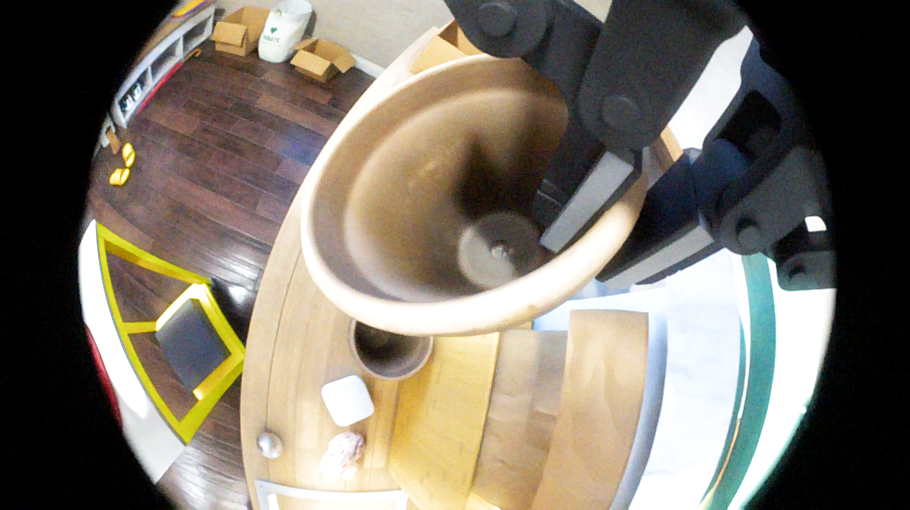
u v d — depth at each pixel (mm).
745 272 106
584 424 93
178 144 517
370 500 241
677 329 102
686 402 76
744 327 99
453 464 202
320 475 218
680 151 193
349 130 86
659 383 131
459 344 279
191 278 443
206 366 424
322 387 276
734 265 237
